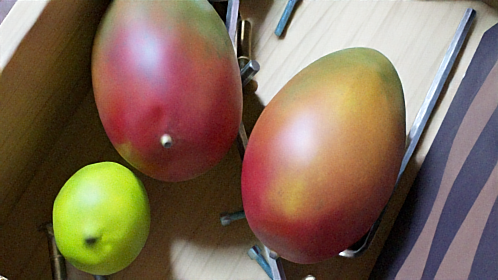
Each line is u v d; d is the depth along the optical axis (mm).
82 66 582
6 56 479
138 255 574
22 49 488
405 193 593
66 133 603
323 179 479
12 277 567
